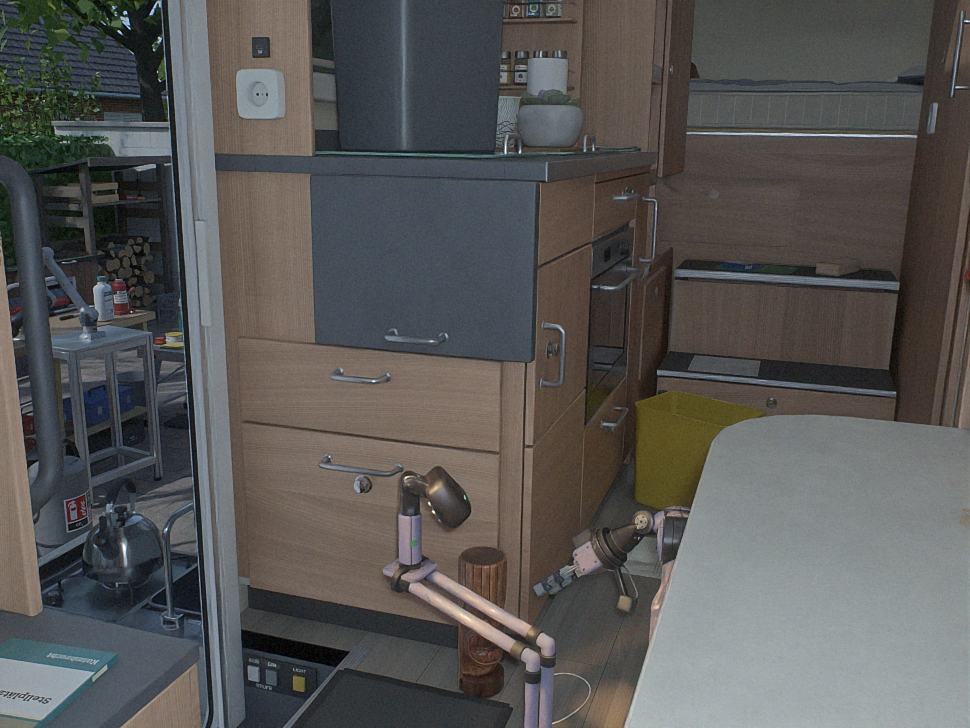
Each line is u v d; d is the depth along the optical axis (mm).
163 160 8710
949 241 2006
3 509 934
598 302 1990
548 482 1700
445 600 1274
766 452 613
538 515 1649
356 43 1594
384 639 1772
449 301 1506
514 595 1643
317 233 1554
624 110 2511
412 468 1632
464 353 1518
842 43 4274
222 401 1666
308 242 1613
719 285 2977
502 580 1557
